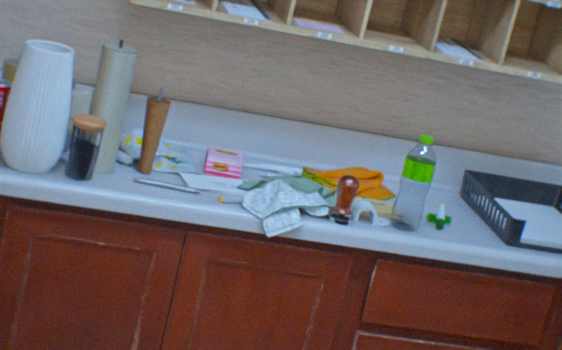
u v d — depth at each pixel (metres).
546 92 3.234
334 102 3.142
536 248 2.895
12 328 2.710
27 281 2.693
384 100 3.164
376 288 2.833
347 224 2.766
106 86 2.681
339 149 3.150
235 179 2.887
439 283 2.857
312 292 2.816
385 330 2.890
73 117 2.633
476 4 3.110
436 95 3.184
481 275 2.870
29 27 2.958
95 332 2.754
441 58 2.890
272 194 2.731
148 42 3.017
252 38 3.059
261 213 2.710
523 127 3.251
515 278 2.895
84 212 2.683
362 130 3.177
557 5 2.901
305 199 2.758
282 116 3.130
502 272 2.899
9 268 2.669
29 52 2.573
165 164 2.873
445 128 3.215
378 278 2.826
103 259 2.708
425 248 2.797
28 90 2.576
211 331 2.801
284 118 3.115
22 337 2.728
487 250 2.832
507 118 3.236
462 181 3.180
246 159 3.082
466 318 2.895
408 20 3.058
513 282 2.889
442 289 2.862
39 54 2.564
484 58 2.963
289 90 3.113
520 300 2.906
